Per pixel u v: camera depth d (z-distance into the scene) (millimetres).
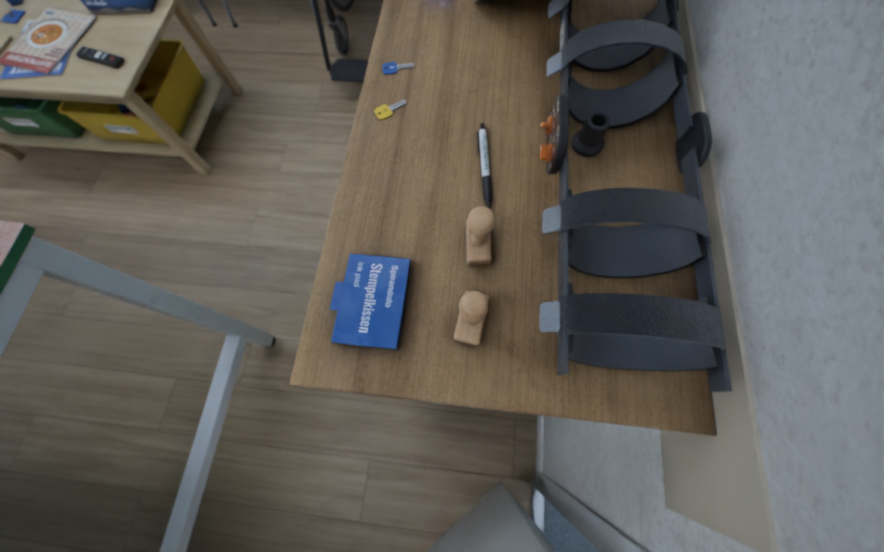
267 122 1708
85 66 1226
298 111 1724
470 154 516
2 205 1602
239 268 1457
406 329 434
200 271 1459
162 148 1531
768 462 325
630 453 578
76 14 1303
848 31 289
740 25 416
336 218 489
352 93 1750
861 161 270
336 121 1695
